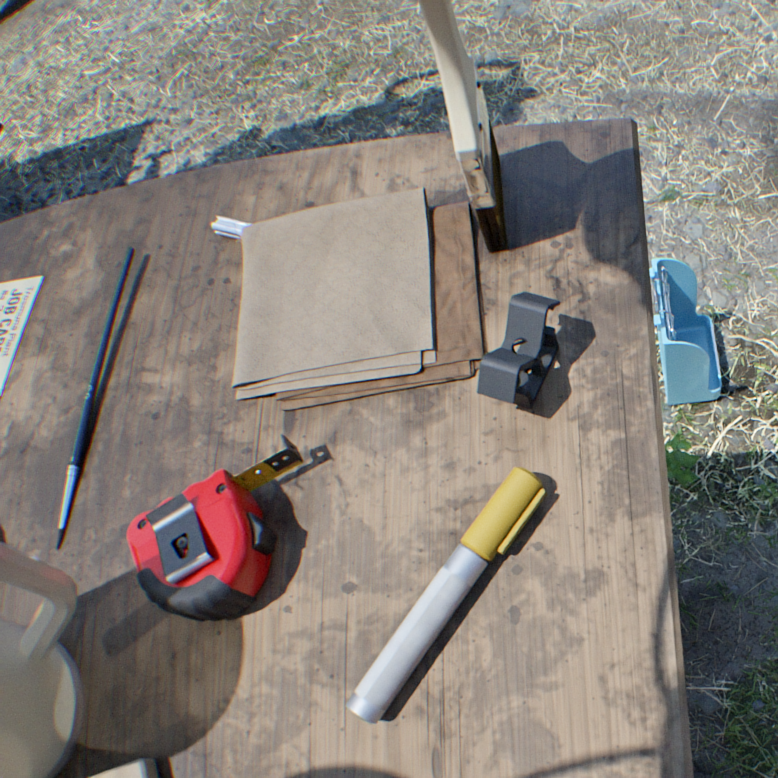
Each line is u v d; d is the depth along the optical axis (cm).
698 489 126.3
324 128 146.0
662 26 157.1
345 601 33.6
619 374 37.1
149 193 39.9
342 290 37.1
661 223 141.0
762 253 139.8
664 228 140.4
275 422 35.9
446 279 37.9
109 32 159.2
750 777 113.9
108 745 31.4
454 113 30.8
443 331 37.0
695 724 115.9
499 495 33.4
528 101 149.3
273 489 34.9
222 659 32.7
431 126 146.9
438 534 34.6
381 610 33.5
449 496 35.1
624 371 37.2
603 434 36.2
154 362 36.7
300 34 155.6
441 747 32.0
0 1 179.2
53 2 168.5
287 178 40.2
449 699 32.6
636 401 36.7
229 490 31.8
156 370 36.6
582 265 38.8
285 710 32.2
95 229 39.2
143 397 36.1
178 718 31.9
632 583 34.2
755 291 137.3
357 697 30.8
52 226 39.3
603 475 35.6
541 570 34.3
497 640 33.3
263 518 34.1
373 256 37.6
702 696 117.0
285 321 36.5
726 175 144.9
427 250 37.8
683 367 117.0
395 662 31.2
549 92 150.2
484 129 34.5
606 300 38.3
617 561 34.5
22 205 141.6
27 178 144.0
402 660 31.3
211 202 39.7
